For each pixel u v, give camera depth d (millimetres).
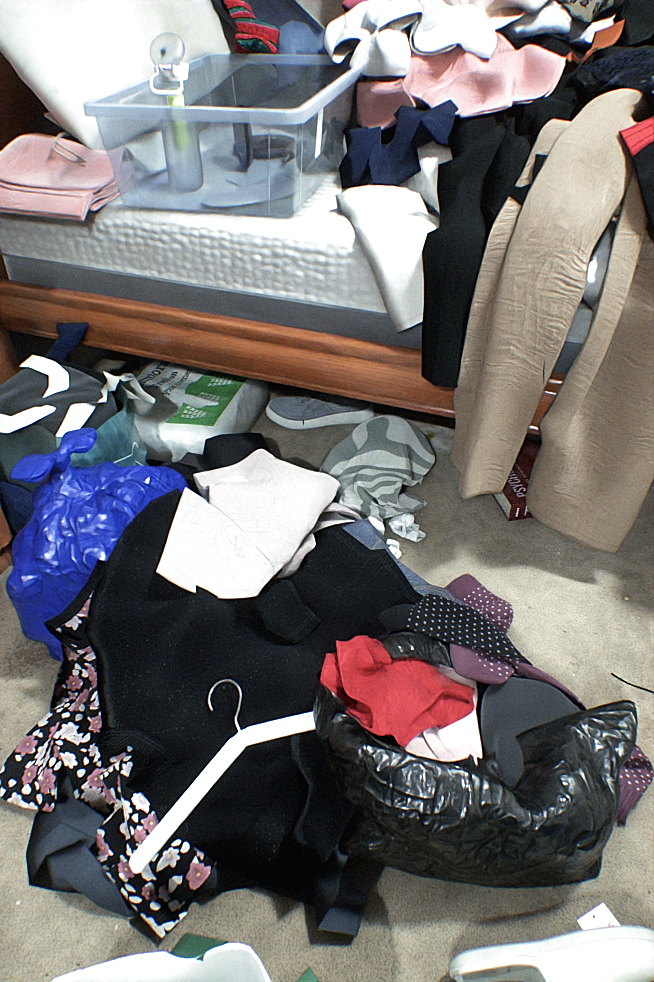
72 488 1127
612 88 1200
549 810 831
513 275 1054
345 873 962
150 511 1076
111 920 923
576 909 921
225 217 1288
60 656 1181
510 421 1186
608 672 1205
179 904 903
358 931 907
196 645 1036
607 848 980
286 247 1244
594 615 1303
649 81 1103
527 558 1421
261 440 1574
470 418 1248
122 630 1018
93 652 1098
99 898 920
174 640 1027
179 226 1306
